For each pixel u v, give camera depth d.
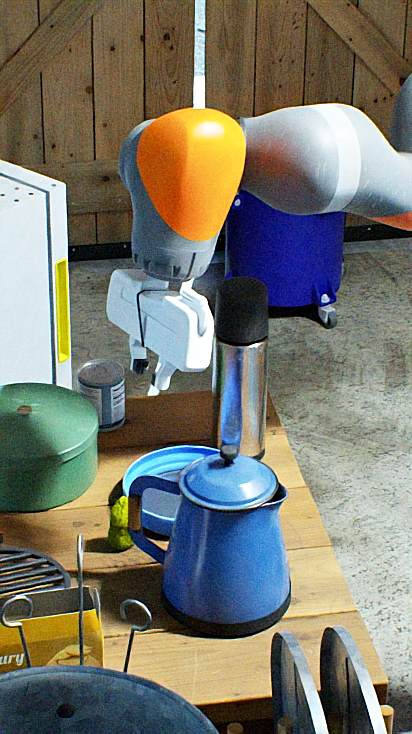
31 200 2.917
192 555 2.056
